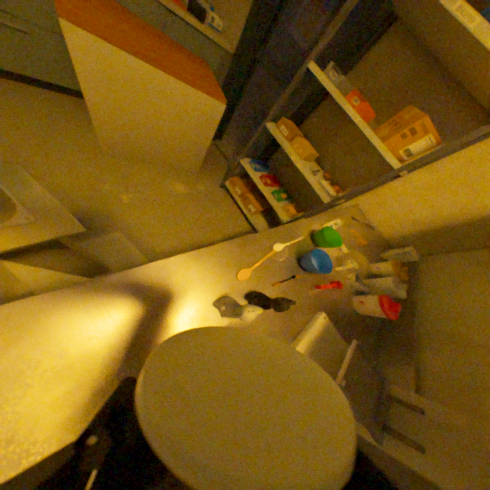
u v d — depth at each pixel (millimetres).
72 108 1226
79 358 185
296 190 1452
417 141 711
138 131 1075
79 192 997
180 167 1496
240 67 1381
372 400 267
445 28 550
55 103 1173
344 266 573
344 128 1033
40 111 1091
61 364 176
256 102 2618
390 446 236
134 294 238
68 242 449
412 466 212
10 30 880
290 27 1916
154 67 786
